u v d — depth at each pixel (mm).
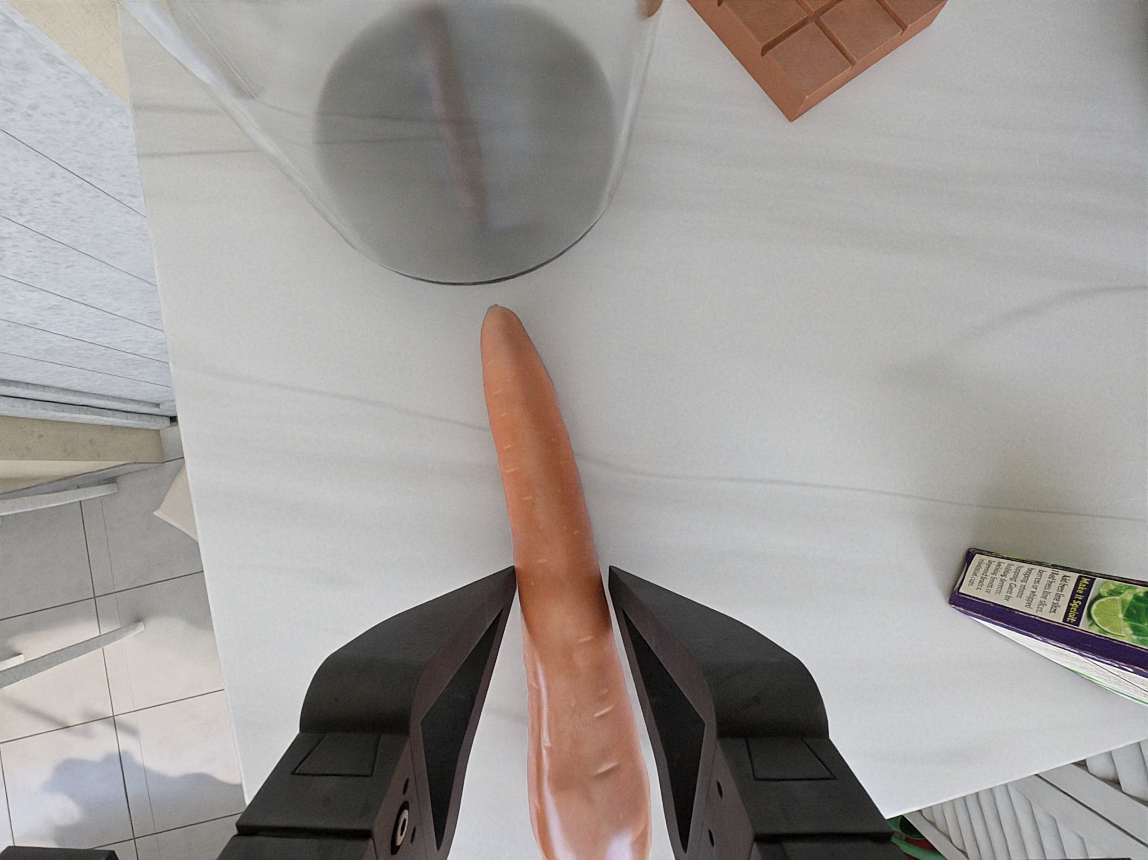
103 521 978
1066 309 153
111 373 727
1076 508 147
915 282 153
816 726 58
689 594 143
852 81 160
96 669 950
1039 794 467
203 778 934
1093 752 140
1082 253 155
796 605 143
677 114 157
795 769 53
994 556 135
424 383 148
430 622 81
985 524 146
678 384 149
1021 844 511
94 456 839
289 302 149
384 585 142
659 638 83
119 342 635
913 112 159
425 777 64
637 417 148
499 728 138
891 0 152
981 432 149
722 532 145
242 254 151
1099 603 105
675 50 160
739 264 153
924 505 146
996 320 152
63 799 925
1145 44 163
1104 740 140
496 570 142
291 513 143
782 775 52
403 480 145
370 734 58
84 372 699
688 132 157
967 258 154
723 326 151
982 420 149
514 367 122
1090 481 148
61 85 286
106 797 927
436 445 146
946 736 140
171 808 927
